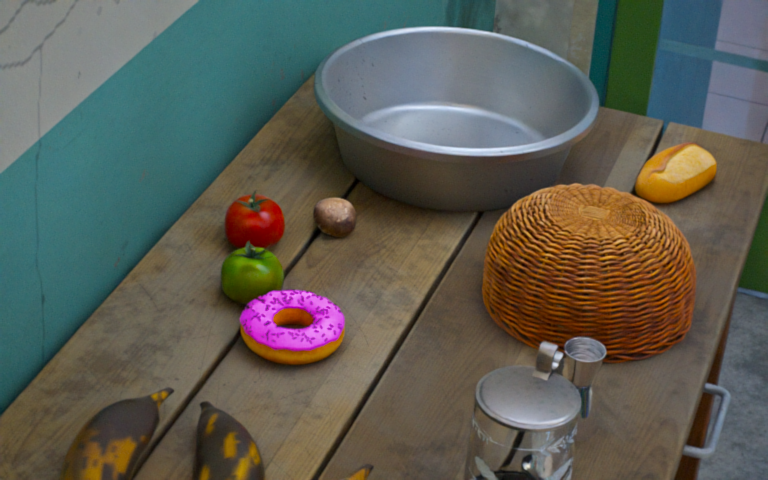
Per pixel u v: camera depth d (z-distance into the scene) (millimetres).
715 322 1849
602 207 1817
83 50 1662
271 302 1762
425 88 2219
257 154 2096
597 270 1744
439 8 2924
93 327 1760
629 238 1772
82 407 1644
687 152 2074
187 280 1848
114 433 1547
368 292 1853
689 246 1982
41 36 1570
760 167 2161
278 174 2058
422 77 2214
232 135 2115
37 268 1675
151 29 1807
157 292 1824
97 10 1671
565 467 1499
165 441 1610
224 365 1721
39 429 1610
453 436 1649
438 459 1617
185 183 2002
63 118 1655
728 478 2934
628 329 1758
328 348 1726
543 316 1764
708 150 2190
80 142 1705
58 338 1759
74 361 1707
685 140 2208
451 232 1971
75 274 1765
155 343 1744
